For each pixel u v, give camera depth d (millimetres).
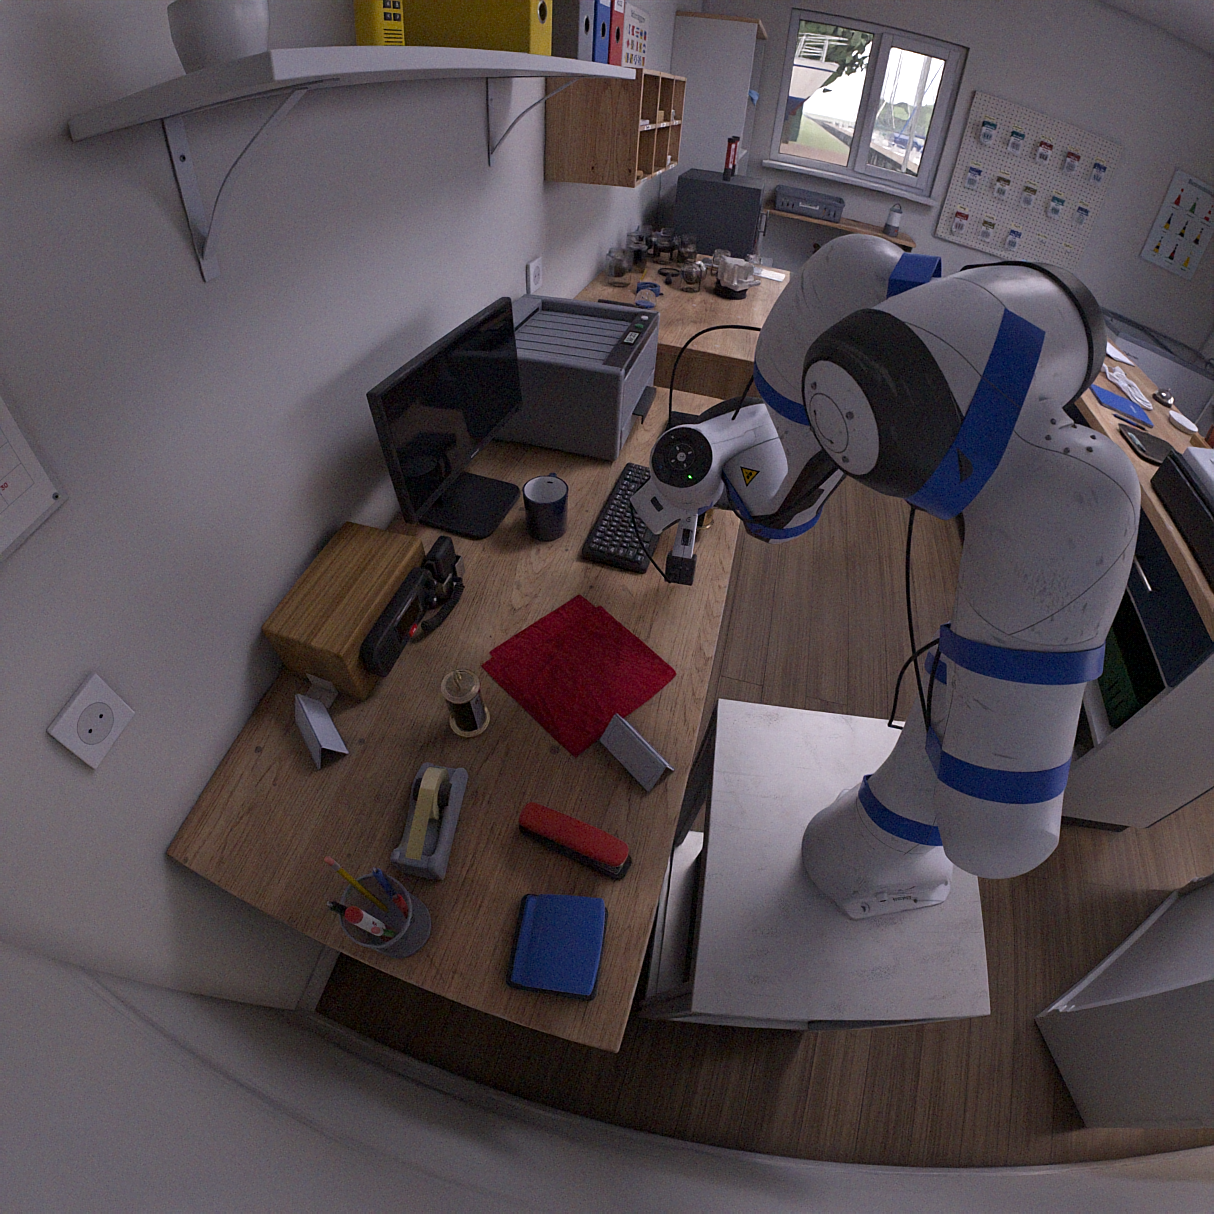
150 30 303
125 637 522
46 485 386
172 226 437
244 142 474
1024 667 297
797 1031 1082
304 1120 406
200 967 681
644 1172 627
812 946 609
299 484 781
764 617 1929
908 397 250
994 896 1284
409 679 834
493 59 471
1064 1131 836
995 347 246
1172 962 832
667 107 1359
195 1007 595
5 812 375
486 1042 1044
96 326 397
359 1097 570
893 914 632
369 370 871
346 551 840
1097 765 1147
